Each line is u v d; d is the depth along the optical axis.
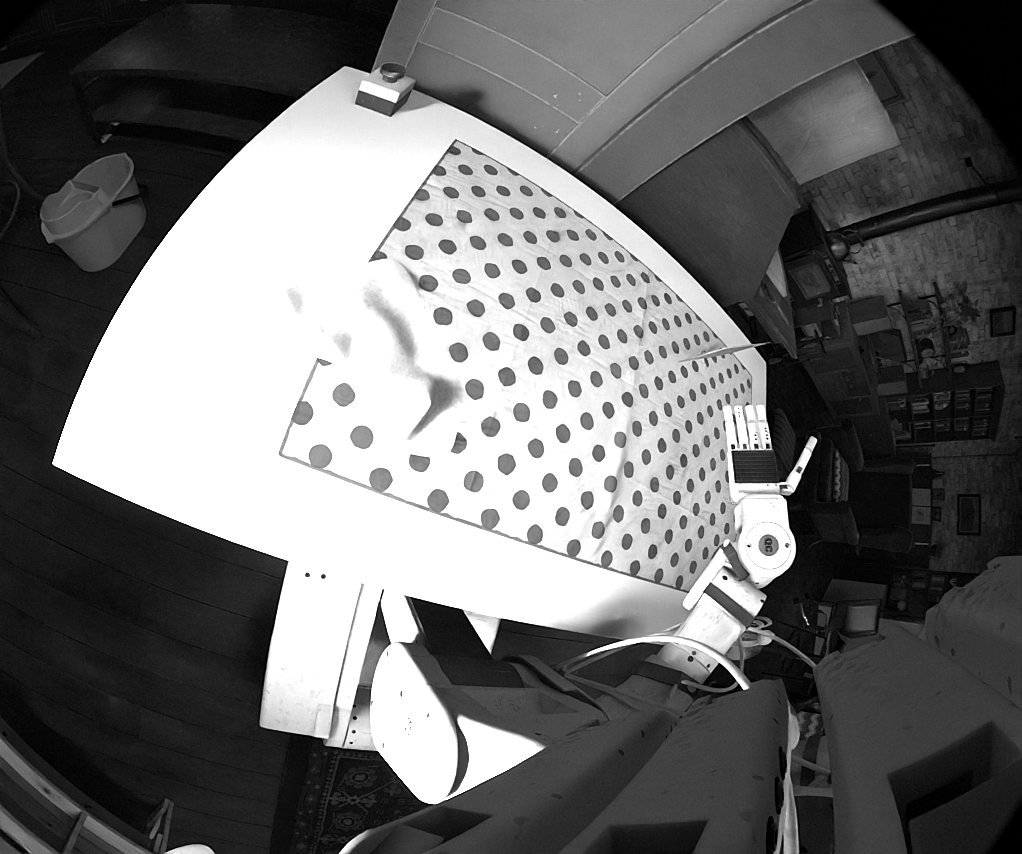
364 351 0.392
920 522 2.482
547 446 0.502
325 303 0.383
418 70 0.485
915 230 0.868
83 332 0.765
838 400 2.474
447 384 0.446
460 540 0.453
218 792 0.890
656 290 0.617
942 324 1.178
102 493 0.818
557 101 0.503
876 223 0.927
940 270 0.915
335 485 0.398
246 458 0.361
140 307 0.304
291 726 0.690
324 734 0.697
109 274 0.784
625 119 0.493
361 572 0.407
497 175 0.484
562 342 0.517
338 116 0.382
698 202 0.619
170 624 0.894
